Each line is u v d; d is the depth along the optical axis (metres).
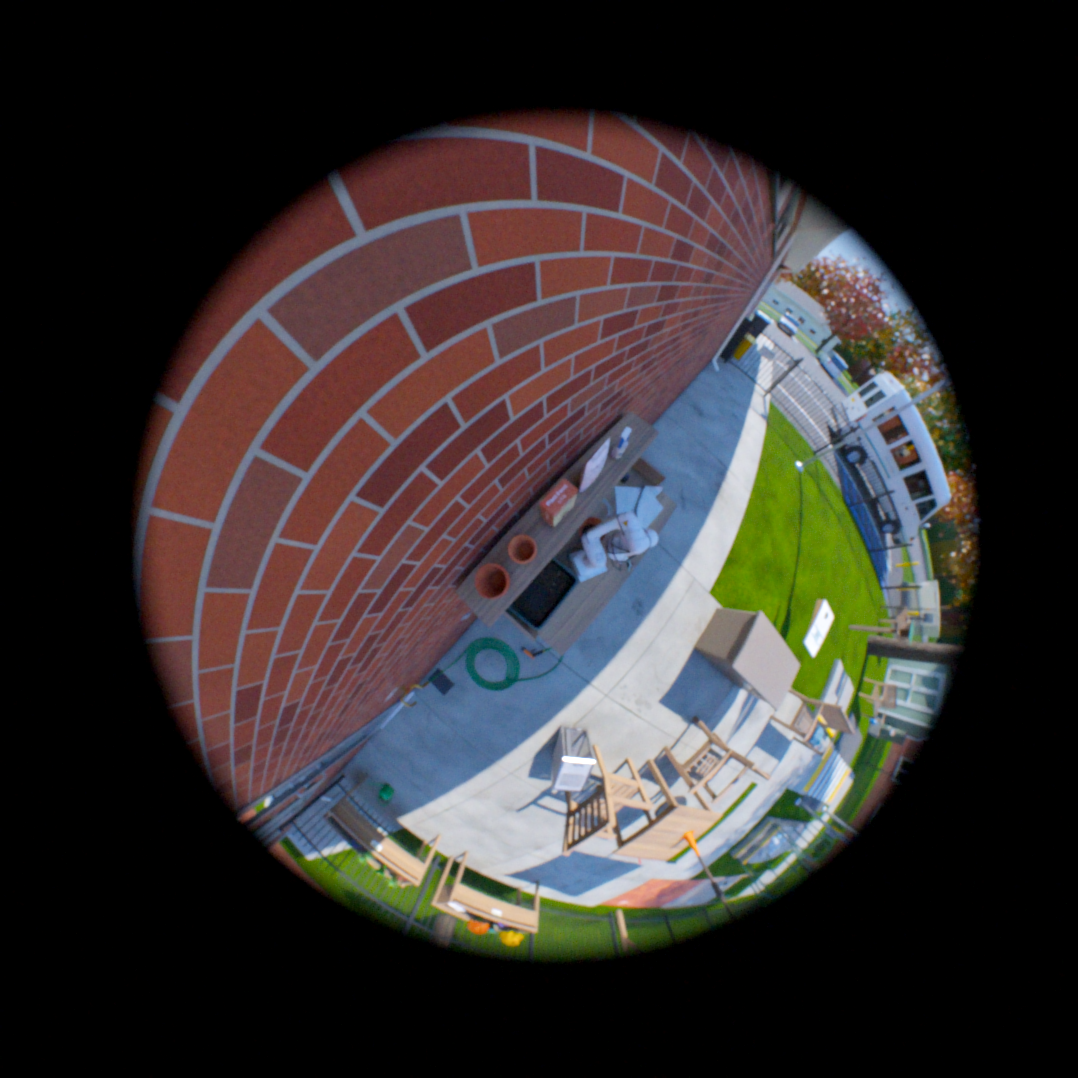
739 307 1.105
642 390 0.877
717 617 1.624
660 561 1.850
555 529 0.747
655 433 0.858
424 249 0.057
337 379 0.095
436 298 0.106
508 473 0.513
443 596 0.706
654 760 1.326
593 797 0.865
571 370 0.375
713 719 1.412
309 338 0.051
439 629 0.948
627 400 0.821
